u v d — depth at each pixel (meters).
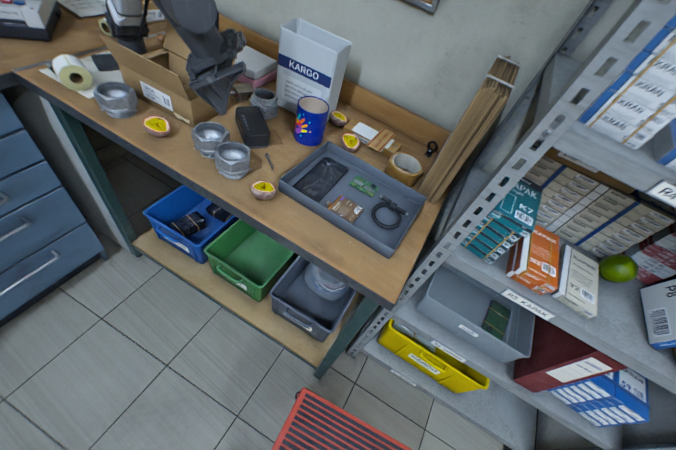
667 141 0.456
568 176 0.733
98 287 1.288
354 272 0.624
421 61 0.855
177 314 1.299
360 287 0.619
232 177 0.692
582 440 1.056
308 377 1.272
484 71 0.800
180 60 0.816
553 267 0.696
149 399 1.103
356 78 0.973
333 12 0.881
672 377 0.643
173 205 1.345
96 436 1.011
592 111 0.453
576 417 0.918
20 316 1.161
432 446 1.228
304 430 0.760
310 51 0.766
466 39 0.774
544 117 0.448
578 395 0.883
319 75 0.799
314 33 0.822
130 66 0.716
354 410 1.239
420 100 0.923
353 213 0.705
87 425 1.022
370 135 0.897
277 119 0.873
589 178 0.715
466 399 1.242
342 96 1.005
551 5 0.665
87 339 1.168
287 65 0.817
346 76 0.985
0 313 1.043
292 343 1.212
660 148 0.461
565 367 0.792
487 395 1.273
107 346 1.170
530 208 0.659
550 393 0.945
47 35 0.821
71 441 0.990
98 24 0.948
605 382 0.835
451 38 0.788
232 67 0.518
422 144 0.976
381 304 0.622
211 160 0.717
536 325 0.967
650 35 0.349
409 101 0.941
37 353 1.106
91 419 1.033
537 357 0.886
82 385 1.082
